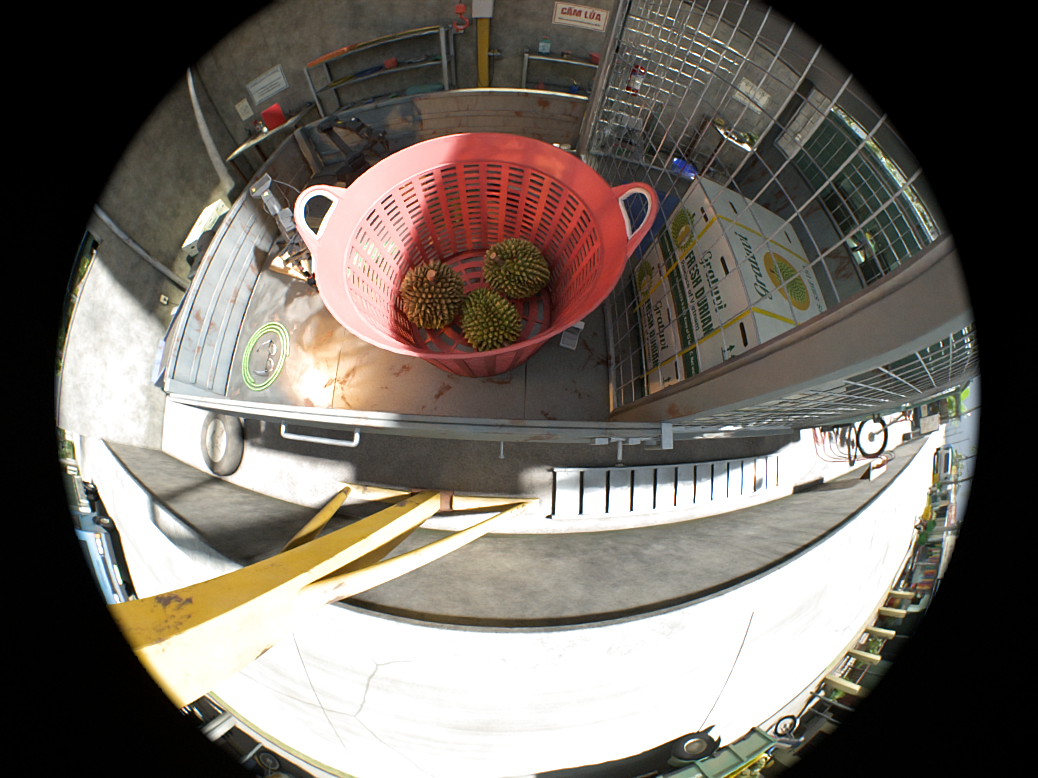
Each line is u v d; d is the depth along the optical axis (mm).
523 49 1343
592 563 1063
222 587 186
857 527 621
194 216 1341
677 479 1645
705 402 423
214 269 672
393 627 526
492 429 539
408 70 1468
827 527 745
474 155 654
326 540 533
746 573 679
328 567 428
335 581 396
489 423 541
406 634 524
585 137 1083
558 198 707
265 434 1563
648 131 2199
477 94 875
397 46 1106
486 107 965
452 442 1651
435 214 812
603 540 1386
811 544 670
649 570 918
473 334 815
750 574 660
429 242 898
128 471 475
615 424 554
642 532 1472
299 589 319
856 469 1720
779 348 271
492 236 965
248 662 130
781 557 688
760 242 482
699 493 1630
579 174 608
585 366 966
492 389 932
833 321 175
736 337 485
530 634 549
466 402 919
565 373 957
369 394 904
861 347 131
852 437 1859
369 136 787
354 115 861
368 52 1070
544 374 952
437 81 1692
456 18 885
